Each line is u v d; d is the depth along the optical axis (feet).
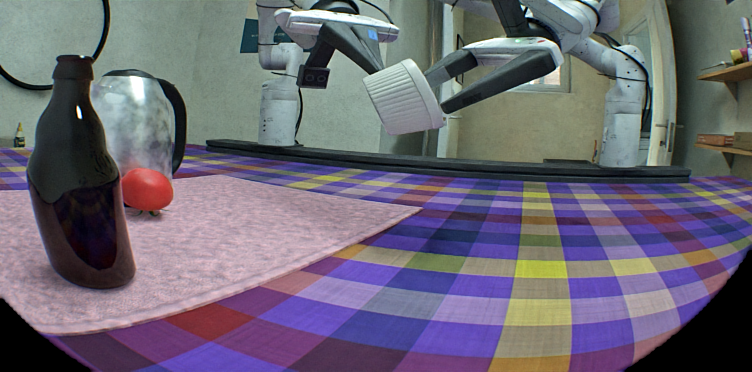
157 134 1.442
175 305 0.625
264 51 3.298
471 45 1.586
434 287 0.867
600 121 11.546
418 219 1.581
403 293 0.832
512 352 0.486
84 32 4.360
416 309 0.736
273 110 3.298
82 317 0.432
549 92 12.101
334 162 3.085
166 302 0.629
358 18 1.766
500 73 1.179
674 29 5.559
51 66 3.917
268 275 0.884
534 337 0.536
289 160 3.228
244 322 0.620
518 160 12.476
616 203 1.719
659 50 5.630
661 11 4.683
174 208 1.432
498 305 0.728
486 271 0.966
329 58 1.981
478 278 0.916
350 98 5.623
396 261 1.071
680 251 0.834
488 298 0.776
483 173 2.681
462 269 0.993
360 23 1.729
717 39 3.700
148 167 1.394
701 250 0.766
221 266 0.905
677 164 5.356
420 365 0.475
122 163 1.320
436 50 7.847
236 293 0.761
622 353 0.333
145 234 1.059
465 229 1.423
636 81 2.292
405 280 0.919
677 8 5.174
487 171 2.691
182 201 1.564
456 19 11.659
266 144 3.304
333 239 1.241
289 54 3.296
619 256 0.942
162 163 1.467
